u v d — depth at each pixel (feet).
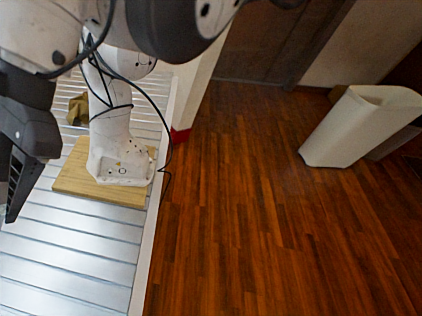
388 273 3.952
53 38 0.627
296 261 4.126
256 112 7.224
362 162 5.691
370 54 6.735
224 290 3.838
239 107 7.433
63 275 1.659
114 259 1.739
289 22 7.119
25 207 2.061
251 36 7.640
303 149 5.783
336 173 5.475
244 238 4.442
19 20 0.587
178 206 4.967
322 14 6.706
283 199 5.020
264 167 5.662
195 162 5.835
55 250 1.786
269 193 5.136
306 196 5.057
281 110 7.262
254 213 4.805
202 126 6.817
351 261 4.102
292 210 4.830
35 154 0.741
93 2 0.687
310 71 7.448
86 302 1.570
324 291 3.791
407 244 4.283
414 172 5.398
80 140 2.565
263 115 7.108
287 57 7.699
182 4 0.508
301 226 4.580
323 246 4.297
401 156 5.765
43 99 0.763
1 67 0.703
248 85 8.363
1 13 0.592
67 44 0.663
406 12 5.938
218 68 8.531
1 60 0.696
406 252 4.184
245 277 3.967
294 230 4.527
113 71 1.278
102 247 1.793
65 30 0.632
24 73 0.689
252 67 8.295
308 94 7.852
